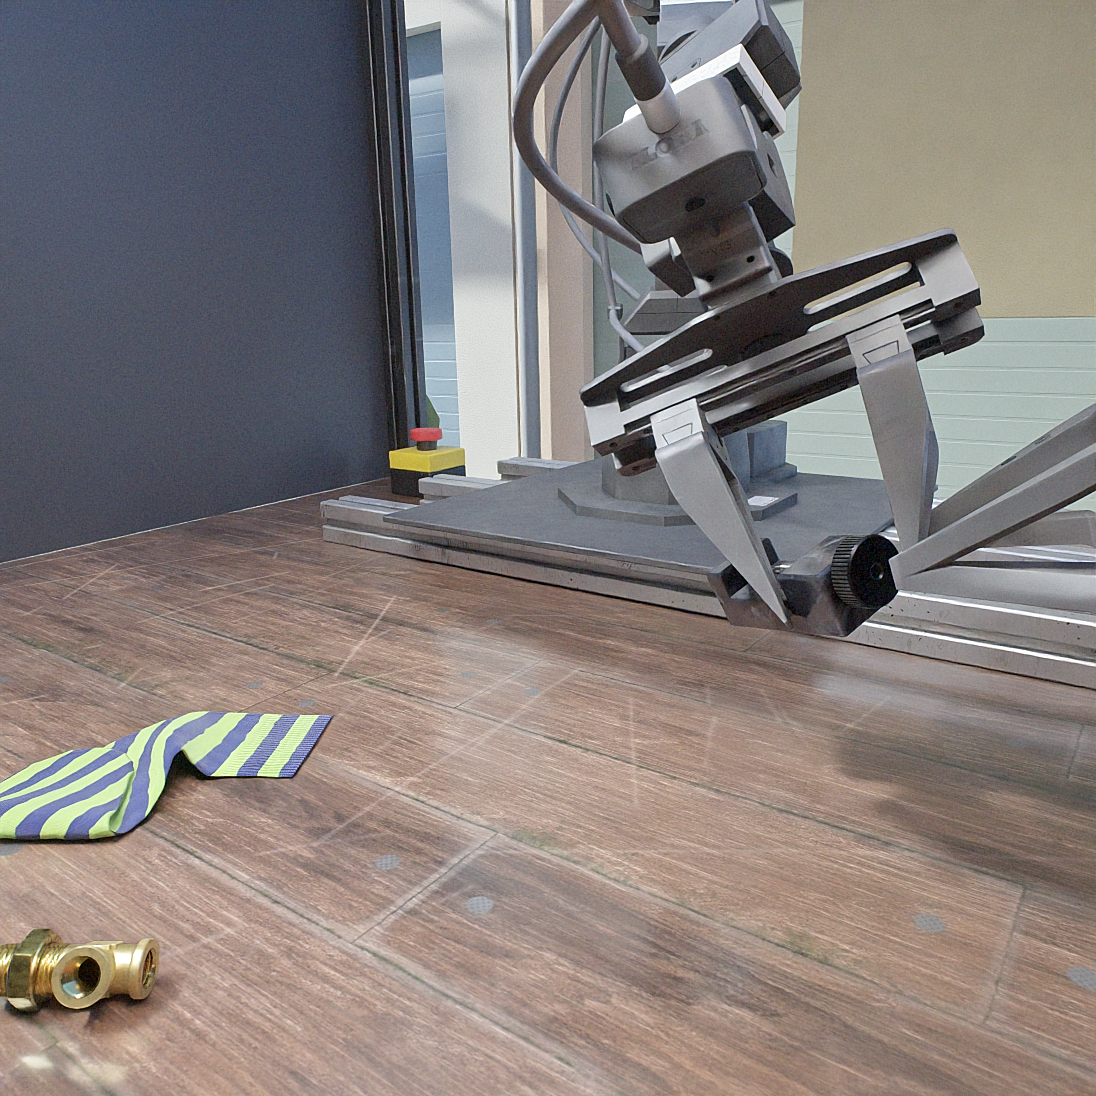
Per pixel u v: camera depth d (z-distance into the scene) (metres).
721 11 0.495
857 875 0.351
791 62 0.416
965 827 0.381
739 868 0.357
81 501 0.886
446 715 0.498
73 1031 0.282
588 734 0.472
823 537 0.679
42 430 0.846
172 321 0.939
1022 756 0.440
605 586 0.697
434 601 0.696
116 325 0.891
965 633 0.553
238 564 0.812
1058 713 0.485
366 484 1.181
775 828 0.384
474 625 0.640
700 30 0.446
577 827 0.388
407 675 0.554
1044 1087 0.255
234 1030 0.281
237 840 0.383
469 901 0.340
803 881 0.348
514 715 0.496
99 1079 0.264
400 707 0.509
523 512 0.785
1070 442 0.307
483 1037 0.276
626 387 0.369
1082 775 0.421
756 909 0.332
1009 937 0.315
